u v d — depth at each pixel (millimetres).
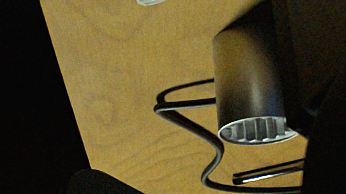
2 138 2596
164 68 361
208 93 395
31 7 2019
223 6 304
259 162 525
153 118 428
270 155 510
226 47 319
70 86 377
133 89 385
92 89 382
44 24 2119
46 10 299
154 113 420
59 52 338
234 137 327
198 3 300
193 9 305
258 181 576
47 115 2711
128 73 365
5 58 2323
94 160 502
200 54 347
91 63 351
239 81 309
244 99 305
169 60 352
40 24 2117
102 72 362
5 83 2515
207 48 341
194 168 532
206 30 324
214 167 516
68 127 2623
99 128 440
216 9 306
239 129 333
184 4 300
